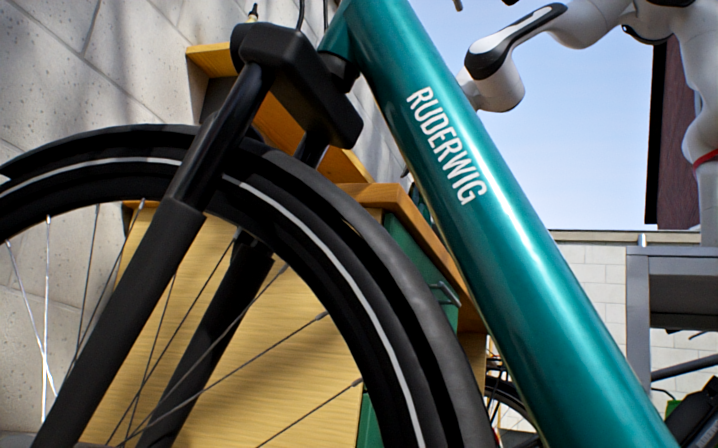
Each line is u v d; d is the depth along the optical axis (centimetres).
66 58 102.5
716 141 125.5
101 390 47.1
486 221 44.1
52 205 63.3
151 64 122.2
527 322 40.9
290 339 95.0
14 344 93.6
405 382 43.4
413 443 41.9
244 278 59.0
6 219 64.4
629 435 36.7
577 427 37.7
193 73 135.0
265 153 54.1
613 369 38.8
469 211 45.0
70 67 103.3
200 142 53.2
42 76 98.1
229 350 97.9
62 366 102.1
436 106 49.1
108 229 111.6
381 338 45.0
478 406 41.9
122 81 114.7
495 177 45.8
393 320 45.4
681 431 196.6
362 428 87.2
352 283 47.3
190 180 49.5
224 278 59.6
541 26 137.0
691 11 133.7
